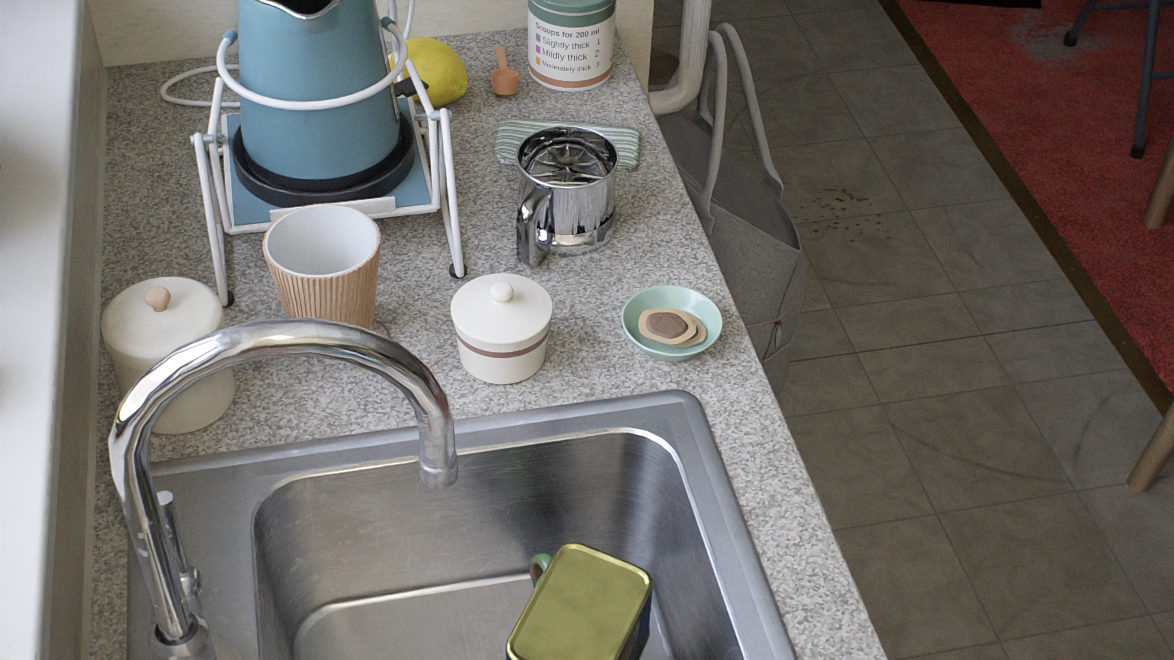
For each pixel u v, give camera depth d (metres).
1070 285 2.762
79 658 1.070
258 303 1.369
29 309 1.108
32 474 0.990
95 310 1.348
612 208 1.434
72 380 1.191
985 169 3.019
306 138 1.351
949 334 2.651
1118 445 2.466
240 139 1.444
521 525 1.317
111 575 1.137
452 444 0.927
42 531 0.957
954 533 2.315
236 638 1.097
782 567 1.166
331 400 1.281
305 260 1.329
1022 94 3.227
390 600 1.333
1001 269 2.789
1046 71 3.298
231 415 1.264
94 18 1.602
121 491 0.886
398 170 1.417
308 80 1.312
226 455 1.226
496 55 1.671
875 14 3.448
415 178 1.439
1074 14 3.482
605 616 1.118
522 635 1.106
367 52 1.334
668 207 1.495
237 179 1.428
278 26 1.283
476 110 1.607
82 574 1.124
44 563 0.941
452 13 1.698
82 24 1.434
